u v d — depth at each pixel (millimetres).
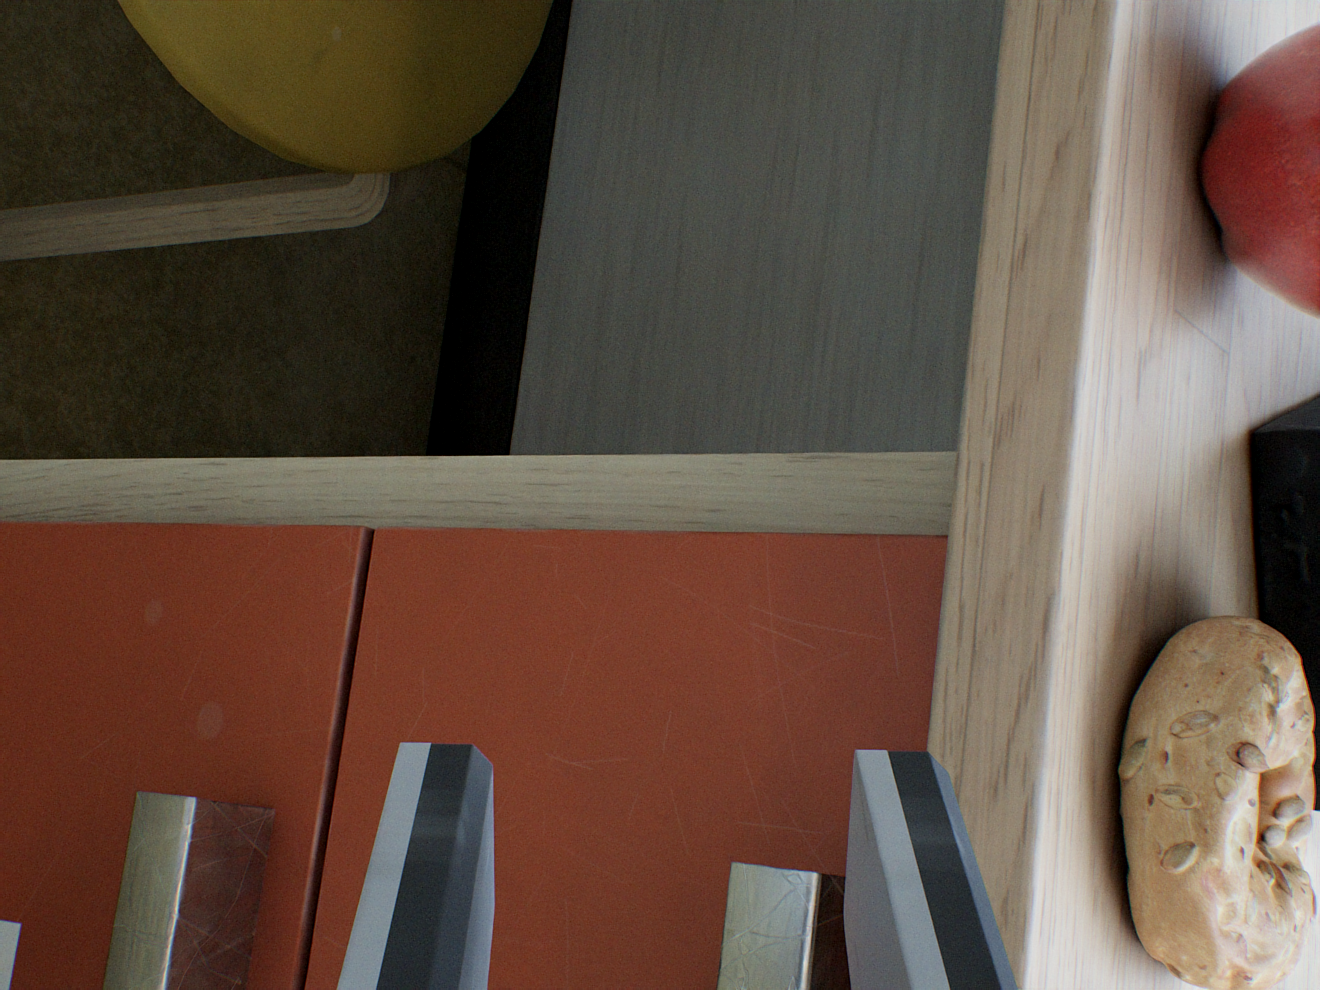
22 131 1146
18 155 1144
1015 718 472
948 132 1251
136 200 1022
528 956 568
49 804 686
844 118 1294
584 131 1410
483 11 918
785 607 547
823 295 1275
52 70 1162
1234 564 568
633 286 1358
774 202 1310
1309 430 567
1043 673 471
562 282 1392
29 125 1149
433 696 606
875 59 1291
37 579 713
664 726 560
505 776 586
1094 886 490
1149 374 517
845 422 1247
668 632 565
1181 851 481
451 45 900
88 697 687
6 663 712
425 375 1421
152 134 1221
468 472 643
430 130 889
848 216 1277
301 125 826
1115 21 498
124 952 605
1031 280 493
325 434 1341
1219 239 557
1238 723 489
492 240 1428
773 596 549
